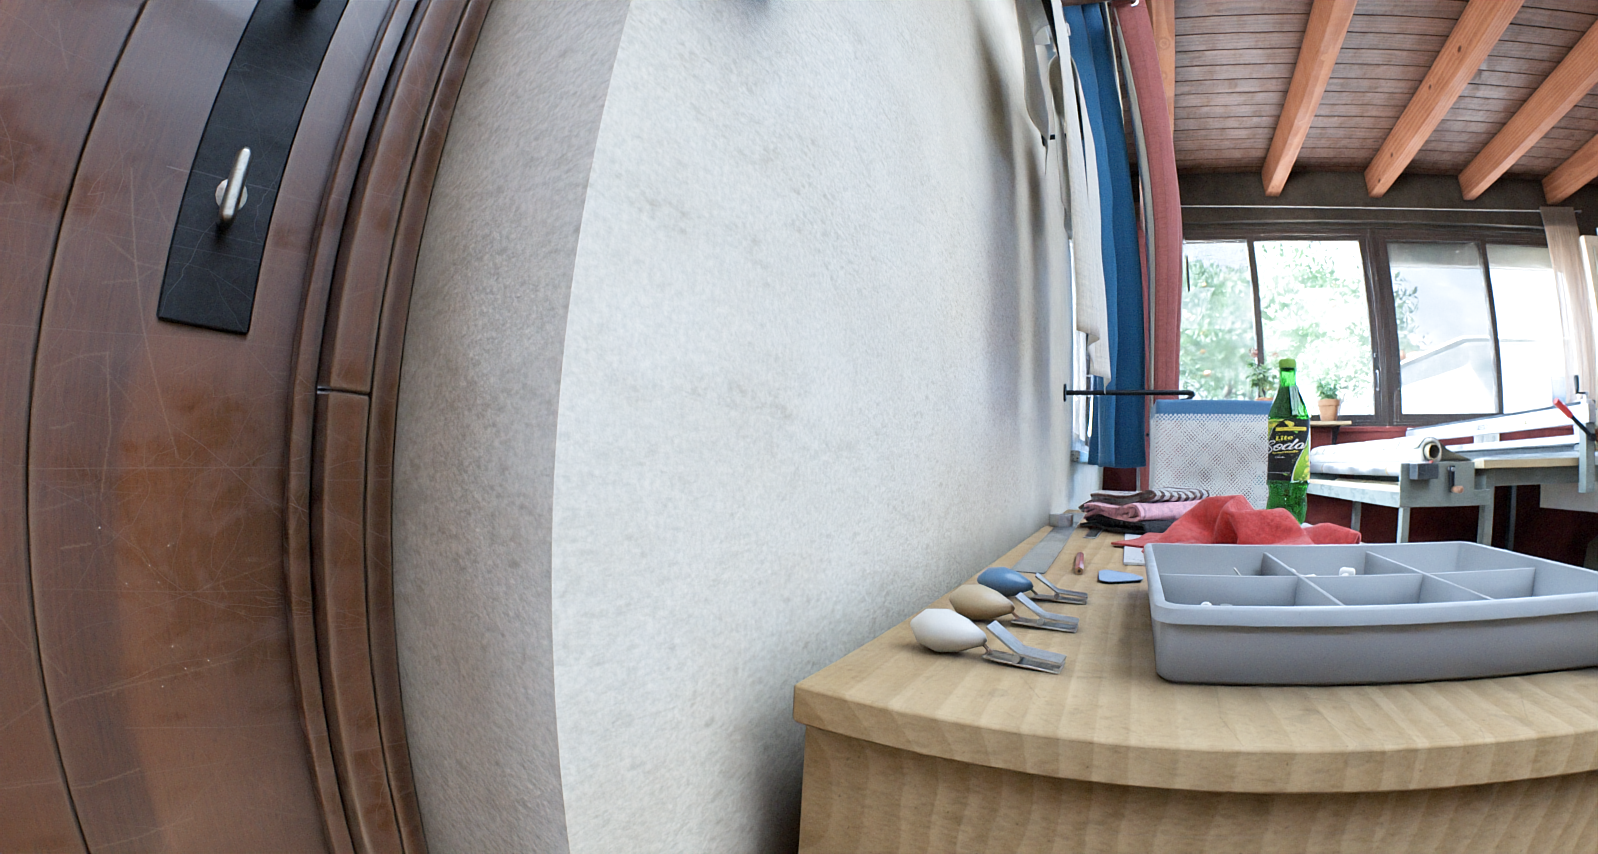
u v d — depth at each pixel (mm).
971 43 609
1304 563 308
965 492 527
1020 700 196
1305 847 121
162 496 146
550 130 185
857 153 333
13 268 88
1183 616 193
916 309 414
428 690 196
